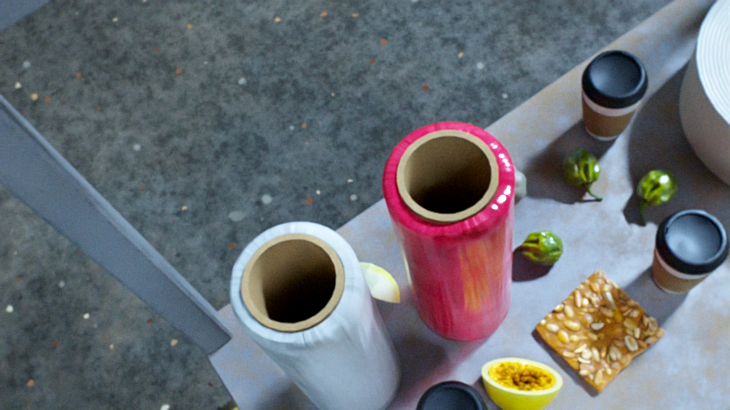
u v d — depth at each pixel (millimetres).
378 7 1984
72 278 1829
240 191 1852
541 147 1002
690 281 849
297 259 701
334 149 1860
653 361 893
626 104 899
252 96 1940
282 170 1858
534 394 834
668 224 832
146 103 1972
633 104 902
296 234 663
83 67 2035
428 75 1897
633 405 879
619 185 971
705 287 914
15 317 1813
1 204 1923
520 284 943
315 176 1841
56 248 1862
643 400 879
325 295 788
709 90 890
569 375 899
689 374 883
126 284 747
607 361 890
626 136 992
